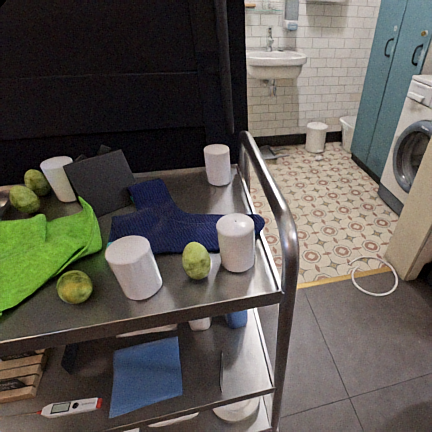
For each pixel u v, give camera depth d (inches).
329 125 113.27
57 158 20.48
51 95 22.60
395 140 73.01
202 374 25.48
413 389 43.64
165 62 23.51
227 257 15.90
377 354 47.91
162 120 26.03
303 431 38.93
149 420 22.36
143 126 25.94
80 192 19.24
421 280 61.06
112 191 20.61
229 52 23.91
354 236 71.72
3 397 22.35
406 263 58.79
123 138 26.50
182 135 27.74
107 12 20.55
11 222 17.89
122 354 25.71
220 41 21.34
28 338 12.87
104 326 13.67
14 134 23.63
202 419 33.21
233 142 29.14
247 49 89.10
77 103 23.43
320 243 69.29
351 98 108.30
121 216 19.55
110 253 13.36
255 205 80.80
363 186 91.01
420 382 44.48
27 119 23.20
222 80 23.16
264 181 16.96
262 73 81.34
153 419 22.43
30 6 19.06
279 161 102.69
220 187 24.06
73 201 21.70
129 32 21.64
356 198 85.43
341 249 67.87
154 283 14.88
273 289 15.92
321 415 40.54
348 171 98.57
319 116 109.78
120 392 23.75
